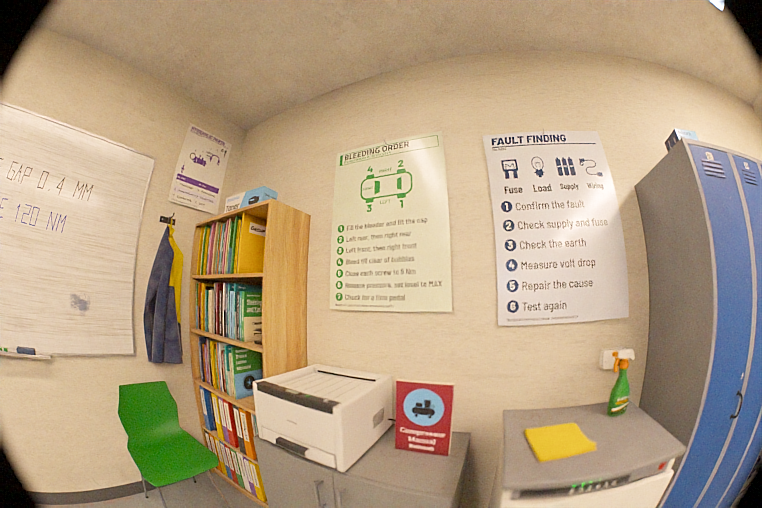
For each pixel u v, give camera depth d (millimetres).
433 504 551
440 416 822
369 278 1219
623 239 793
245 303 1208
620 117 814
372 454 818
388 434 986
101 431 604
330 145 1441
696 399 297
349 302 1244
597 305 818
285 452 773
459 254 1087
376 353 1174
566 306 874
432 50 1169
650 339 676
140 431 803
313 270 1367
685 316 454
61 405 405
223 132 1638
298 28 969
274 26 921
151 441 824
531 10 748
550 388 860
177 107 1216
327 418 722
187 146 1349
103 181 809
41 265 445
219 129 1598
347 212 1312
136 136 975
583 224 877
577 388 811
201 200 1505
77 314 657
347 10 889
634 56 716
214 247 1341
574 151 910
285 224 1231
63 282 587
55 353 466
